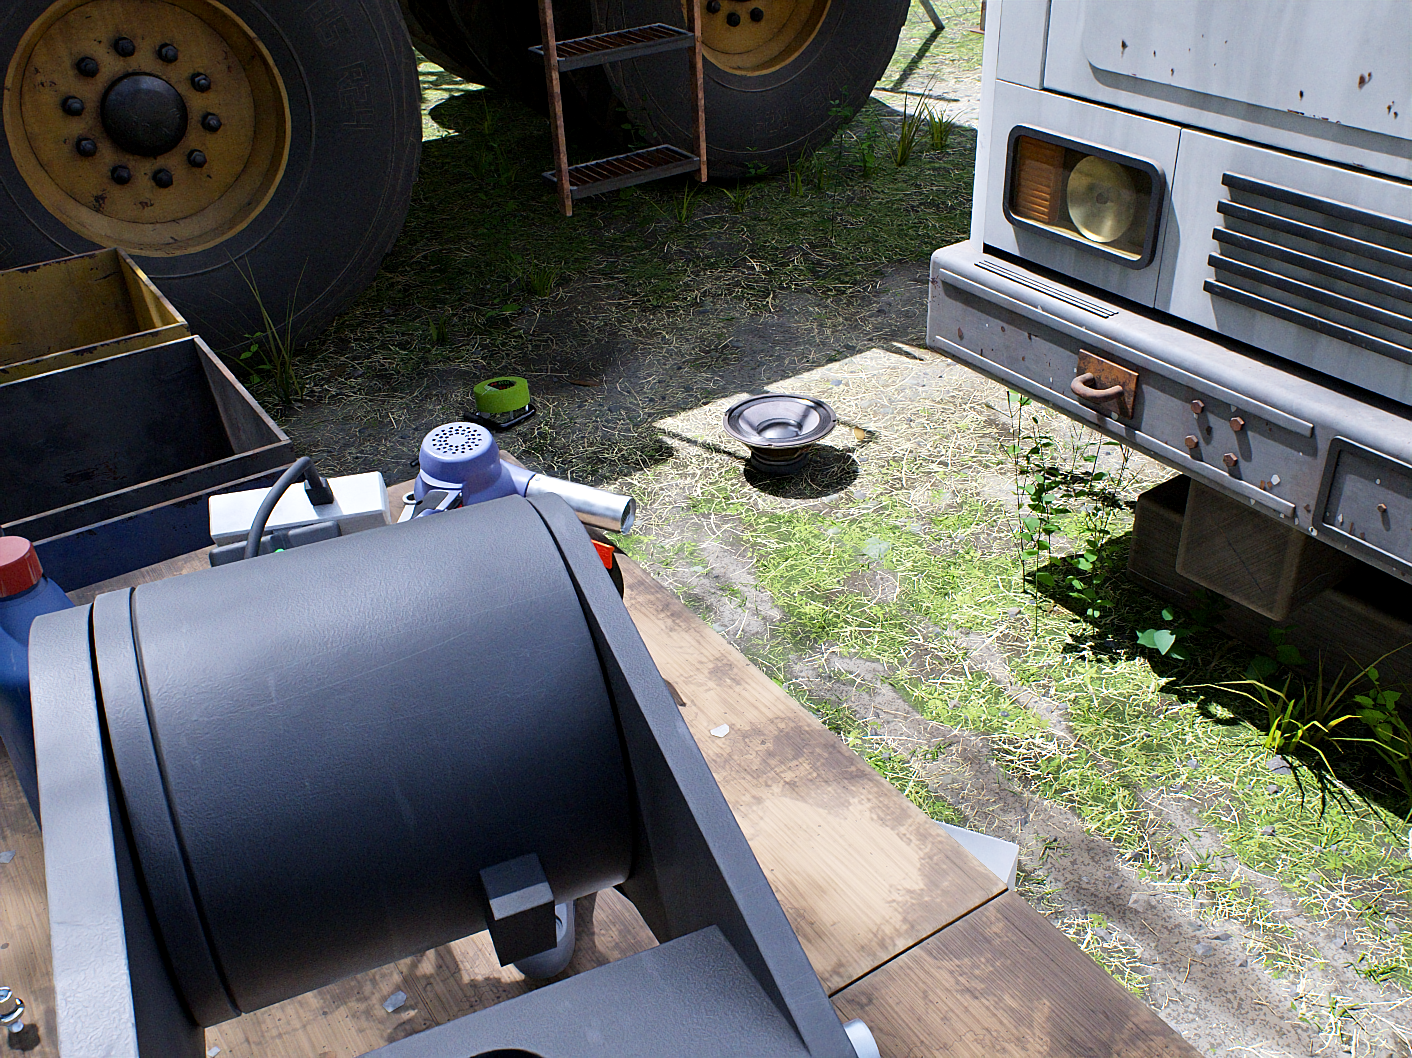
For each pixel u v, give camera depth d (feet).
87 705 0.618
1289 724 7.166
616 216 14.771
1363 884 6.395
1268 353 6.601
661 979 0.565
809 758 3.186
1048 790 6.999
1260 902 6.326
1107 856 6.601
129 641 0.642
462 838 0.654
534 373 11.501
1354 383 6.133
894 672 7.869
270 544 2.112
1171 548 8.125
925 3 21.197
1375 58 5.562
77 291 8.767
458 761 0.646
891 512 9.359
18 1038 2.626
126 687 0.624
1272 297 6.342
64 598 2.732
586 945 2.746
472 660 0.657
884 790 3.085
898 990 2.621
